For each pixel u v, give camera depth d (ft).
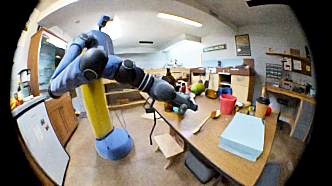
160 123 5.809
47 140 1.108
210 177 1.719
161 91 0.849
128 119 6.362
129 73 0.787
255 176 0.286
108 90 8.660
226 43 7.351
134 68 0.812
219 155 0.697
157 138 3.354
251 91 5.327
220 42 7.960
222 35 7.475
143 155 3.263
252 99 5.838
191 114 1.673
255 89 5.508
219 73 6.958
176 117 1.605
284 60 1.917
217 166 0.580
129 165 2.689
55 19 1.432
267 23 2.781
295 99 1.809
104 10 3.052
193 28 7.848
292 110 2.037
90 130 4.583
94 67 0.608
